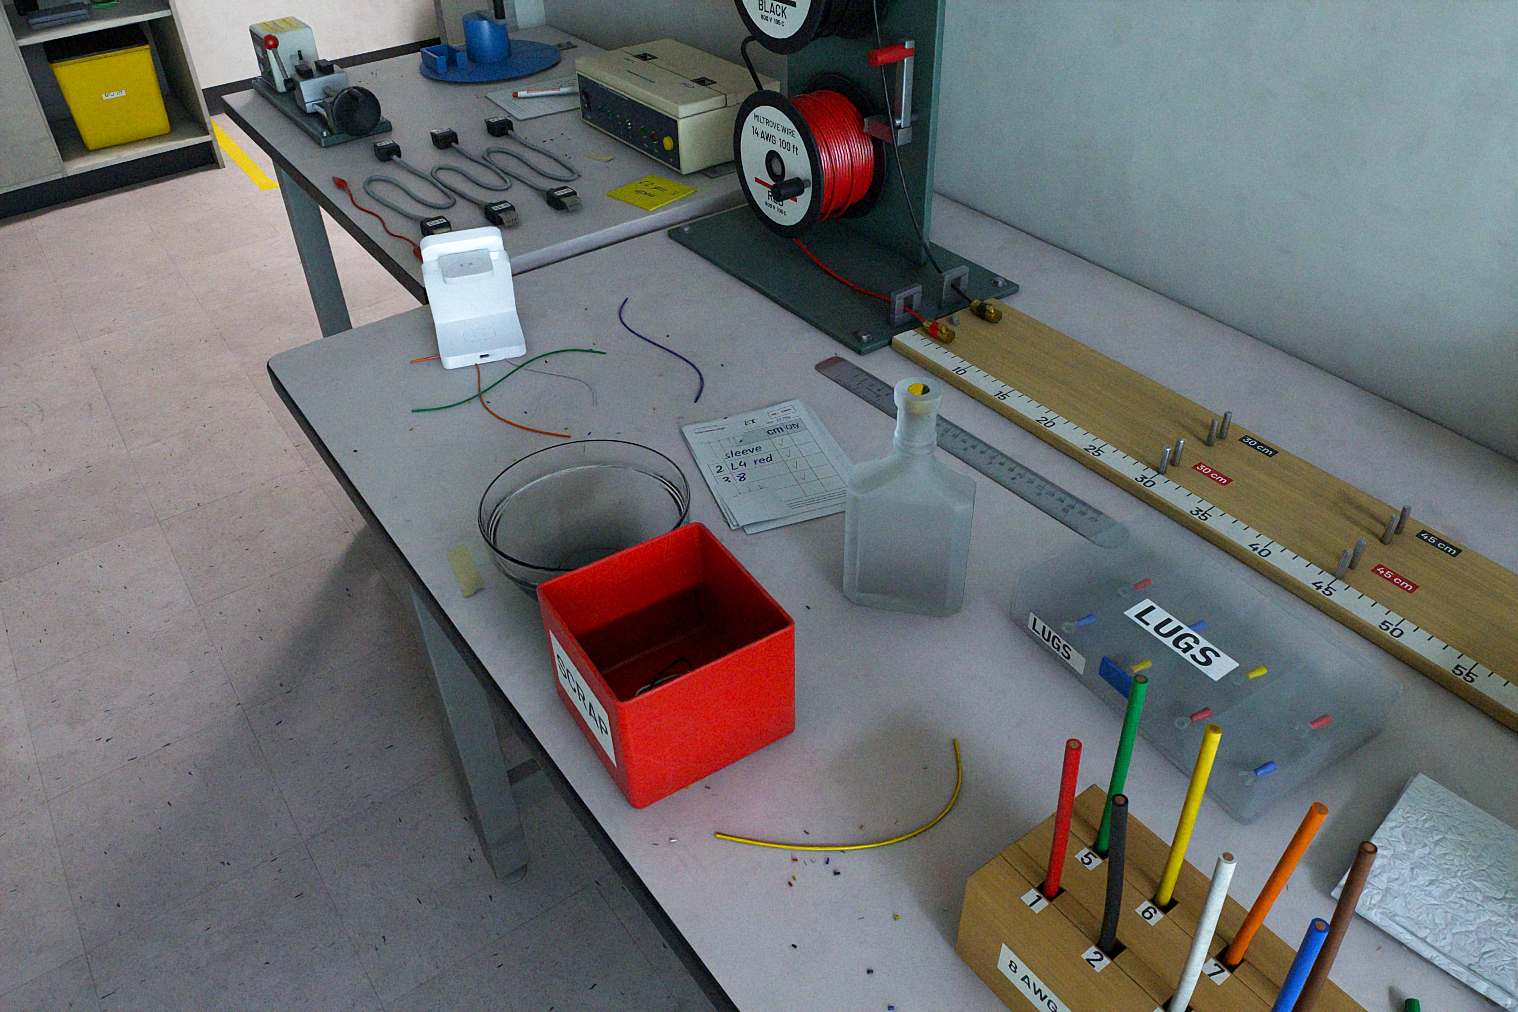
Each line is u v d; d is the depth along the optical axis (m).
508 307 1.048
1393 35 0.814
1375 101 0.845
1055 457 0.871
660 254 1.174
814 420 0.917
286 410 2.449
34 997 1.364
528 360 1.006
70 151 3.509
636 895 0.593
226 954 1.414
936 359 0.968
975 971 0.534
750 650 0.592
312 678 1.804
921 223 1.095
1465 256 0.834
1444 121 0.808
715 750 0.622
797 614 0.737
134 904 1.473
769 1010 0.523
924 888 0.573
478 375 0.984
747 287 1.109
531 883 1.496
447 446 0.901
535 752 0.666
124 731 1.718
